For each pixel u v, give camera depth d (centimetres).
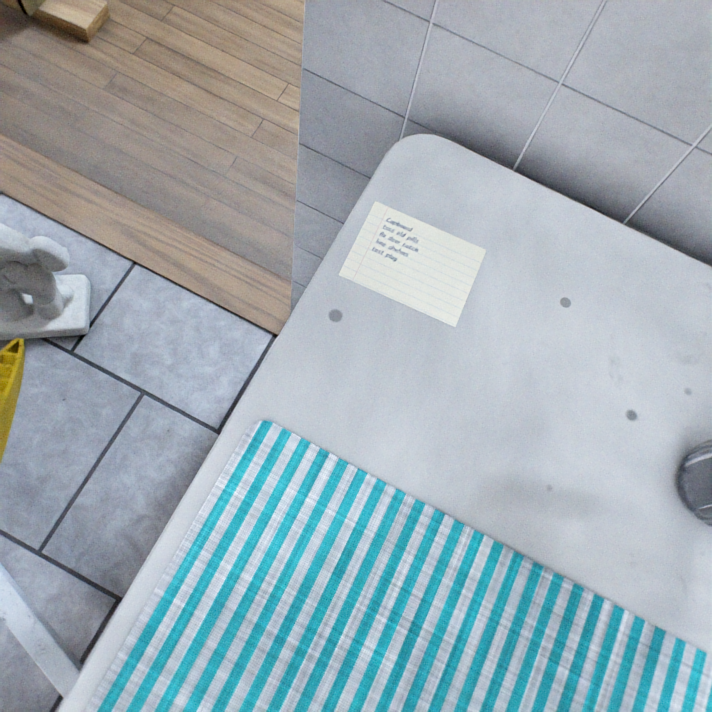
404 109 61.4
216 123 145.9
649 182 55.3
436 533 46.3
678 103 48.1
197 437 121.1
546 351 52.4
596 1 44.6
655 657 44.9
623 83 48.8
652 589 46.7
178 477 118.2
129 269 131.7
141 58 150.0
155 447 119.6
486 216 56.3
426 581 45.1
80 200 135.1
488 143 60.1
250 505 45.7
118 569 111.8
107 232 133.2
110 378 123.2
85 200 135.2
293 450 47.3
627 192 57.3
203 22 155.6
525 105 54.6
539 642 44.5
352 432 48.4
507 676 43.5
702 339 54.3
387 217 55.2
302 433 48.0
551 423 50.3
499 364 51.6
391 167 57.1
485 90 55.2
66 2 148.7
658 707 43.8
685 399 52.2
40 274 113.8
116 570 111.7
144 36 152.3
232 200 139.4
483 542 46.4
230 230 136.8
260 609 43.4
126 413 121.3
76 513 114.2
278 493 46.2
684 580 47.2
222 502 45.5
